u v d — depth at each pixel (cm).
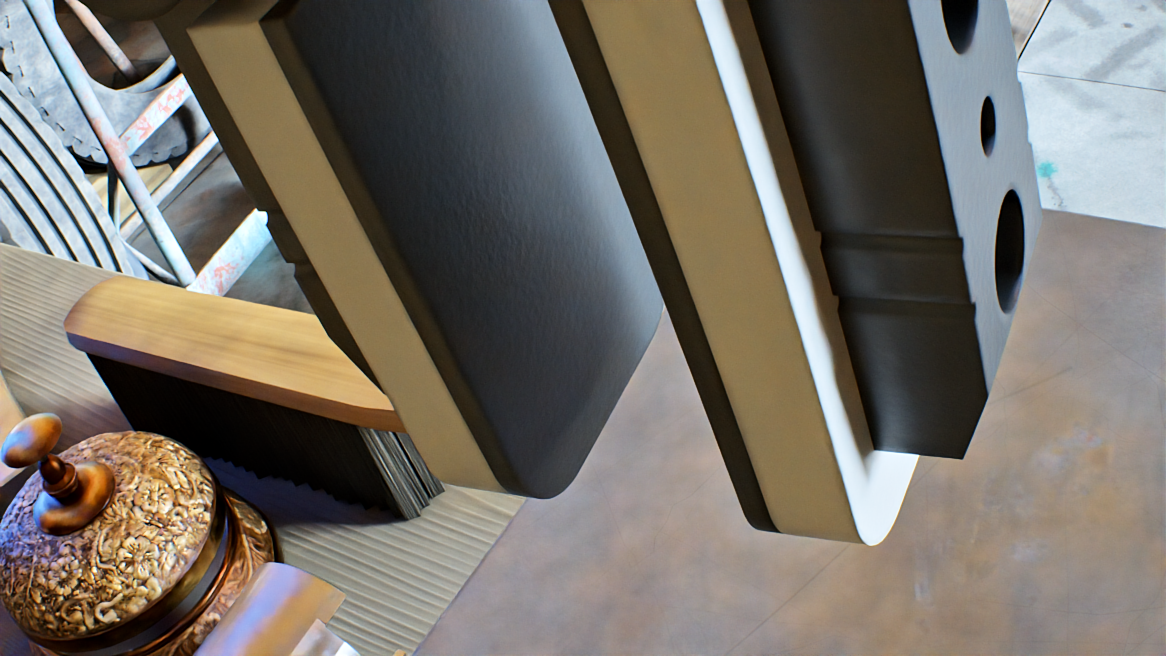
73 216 176.3
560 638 23.0
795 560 22.8
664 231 6.5
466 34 7.8
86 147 235.5
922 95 5.8
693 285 6.7
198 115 254.3
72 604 44.3
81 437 59.5
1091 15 211.0
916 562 22.0
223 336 50.3
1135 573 20.5
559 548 24.4
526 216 8.4
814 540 23.0
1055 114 195.4
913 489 23.1
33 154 171.0
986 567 21.5
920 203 6.3
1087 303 25.0
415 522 50.3
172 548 45.4
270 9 6.6
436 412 8.4
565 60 8.7
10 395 61.0
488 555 24.7
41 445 44.1
